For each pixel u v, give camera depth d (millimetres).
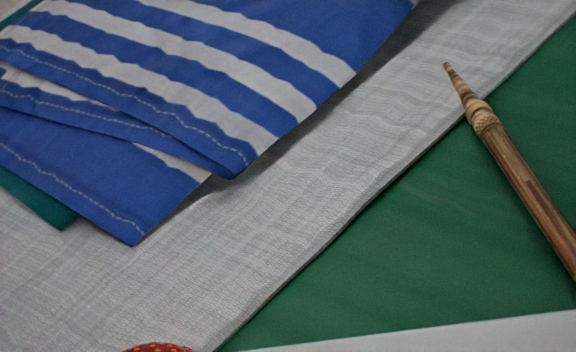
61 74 453
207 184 397
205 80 416
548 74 383
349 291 341
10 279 393
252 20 434
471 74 393
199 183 391
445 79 396
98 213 395
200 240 376
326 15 422
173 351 297
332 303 340
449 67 394
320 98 401
